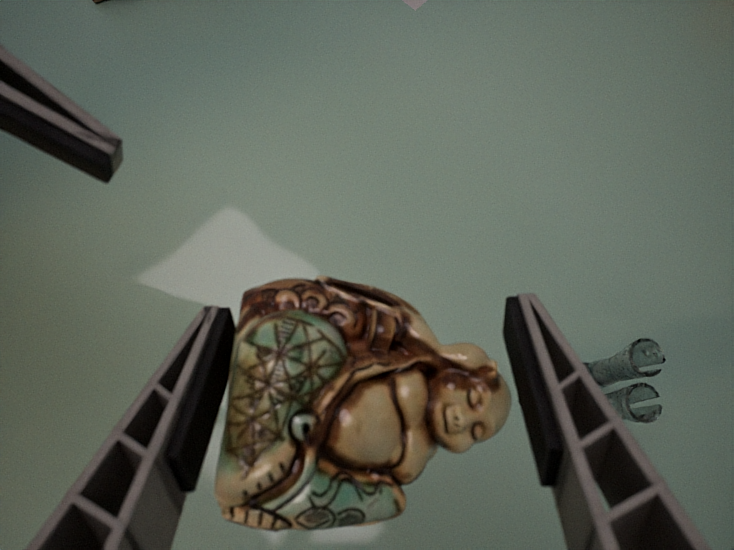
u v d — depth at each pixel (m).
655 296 0.262
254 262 0.262
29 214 0.267
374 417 0.087
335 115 0.288
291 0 0.309
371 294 0.099
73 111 0.078
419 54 0.300
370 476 0.091
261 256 0.263
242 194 0.273
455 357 0.094
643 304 0.260
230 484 0.081
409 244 0.267
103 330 0.251
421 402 0.091
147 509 0.070
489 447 0.239
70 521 0.068
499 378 0.096
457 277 0.262
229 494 0.082
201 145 0.280
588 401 0.078
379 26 0.305
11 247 0.261
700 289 0.263
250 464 0.082
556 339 0.087
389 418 0.089
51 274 0.258
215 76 0.293
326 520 0.086
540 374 0.082
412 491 0.233
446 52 0.301
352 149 0.282
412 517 0.230
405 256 0.265
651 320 0.258
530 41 0.305
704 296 0.262
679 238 0.271
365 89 0.293
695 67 0.302
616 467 0.073
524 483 0.235
